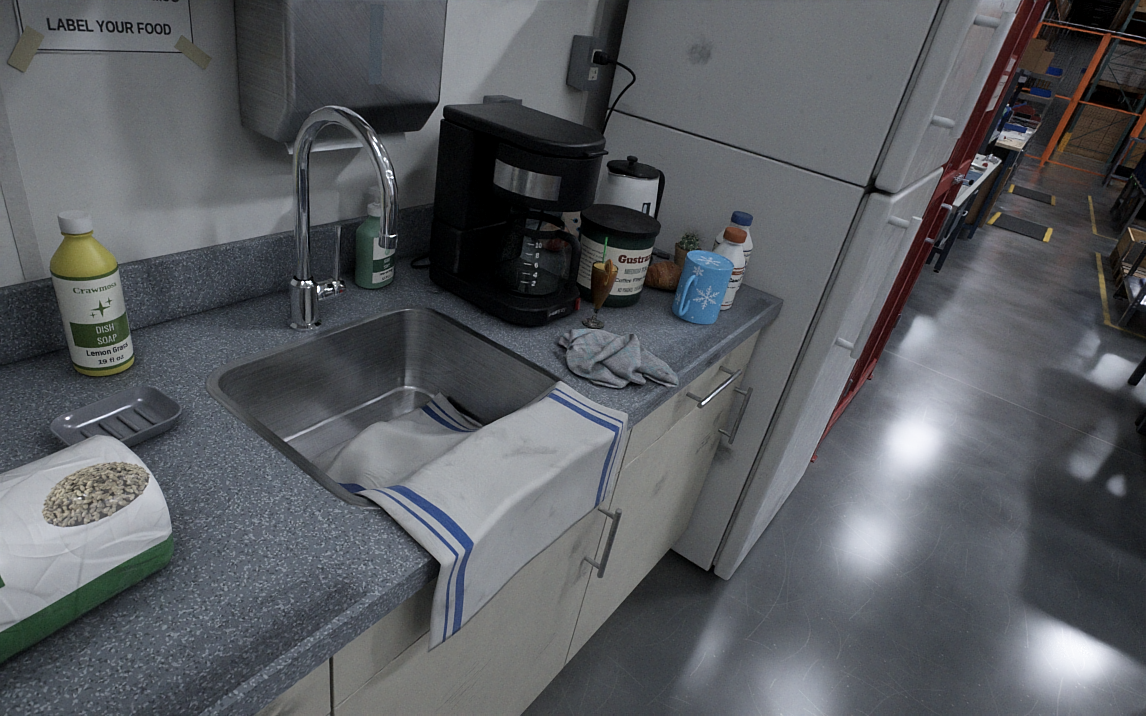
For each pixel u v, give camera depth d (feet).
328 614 2.032
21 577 1.627
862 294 5.144
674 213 5.376
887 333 10.440
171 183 3.063
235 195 3.346
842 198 4.584
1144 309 15.517
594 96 5.516
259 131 3.121
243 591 2.046
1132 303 15.613
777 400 5.385
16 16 2.352
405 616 2.513
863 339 4.927
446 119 3.723
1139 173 28.801
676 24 4.860
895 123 4.277
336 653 2.229
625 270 4.199
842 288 4.786
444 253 4.000
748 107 4.755
